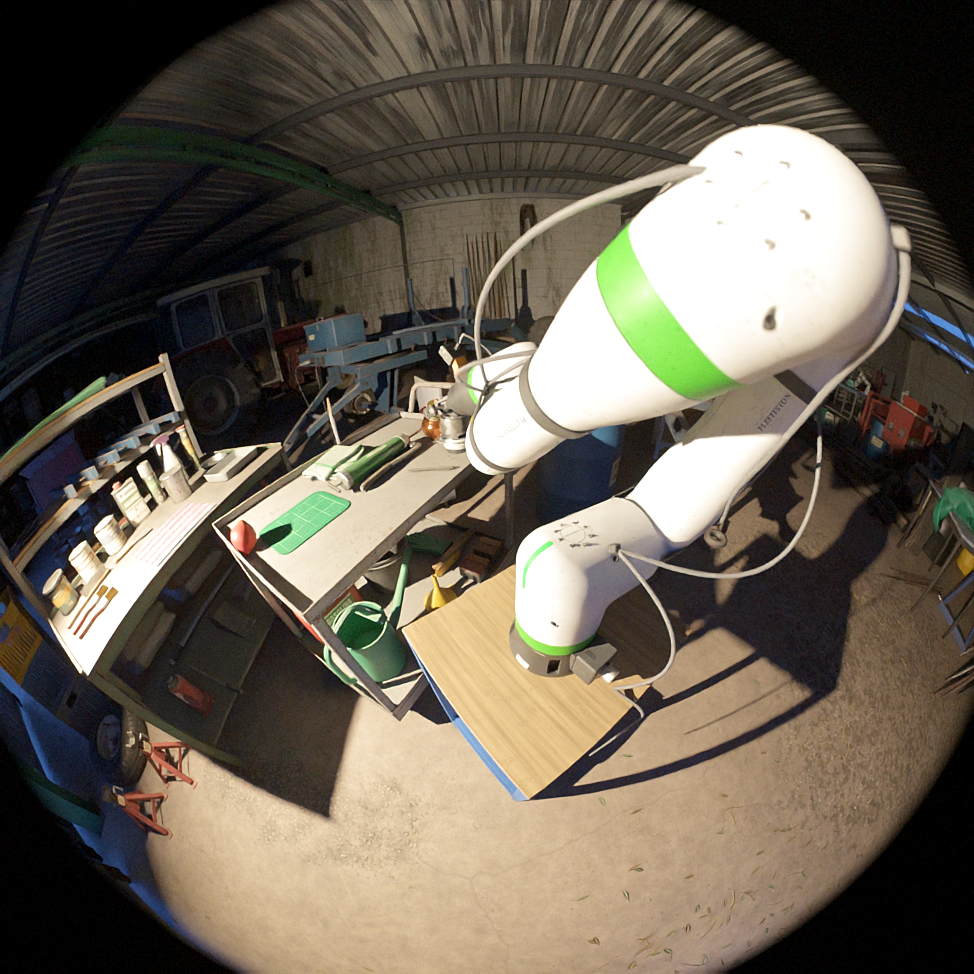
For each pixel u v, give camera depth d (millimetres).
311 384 5471
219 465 1085
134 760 453
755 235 60
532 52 549
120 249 1184
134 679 773
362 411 3590
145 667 832
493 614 561
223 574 1322
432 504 768
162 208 1096
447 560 1325
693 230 81
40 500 1188
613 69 593
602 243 4601
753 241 62
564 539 357
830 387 101
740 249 69
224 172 1237
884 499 1429
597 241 4590
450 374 4760
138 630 858
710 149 53
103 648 342
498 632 528
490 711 407
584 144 1850
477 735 375
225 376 3015
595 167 2624
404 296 5555
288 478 937
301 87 580
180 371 2493
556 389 231
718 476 289
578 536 360
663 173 74
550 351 216
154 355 5839
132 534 738
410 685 917
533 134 1842
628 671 434
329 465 947
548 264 5004
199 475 1095
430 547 1444
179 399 1106
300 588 564
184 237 2118
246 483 1011
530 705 410
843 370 85
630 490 466
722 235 71
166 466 945
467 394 557
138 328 4907
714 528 985
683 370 136
